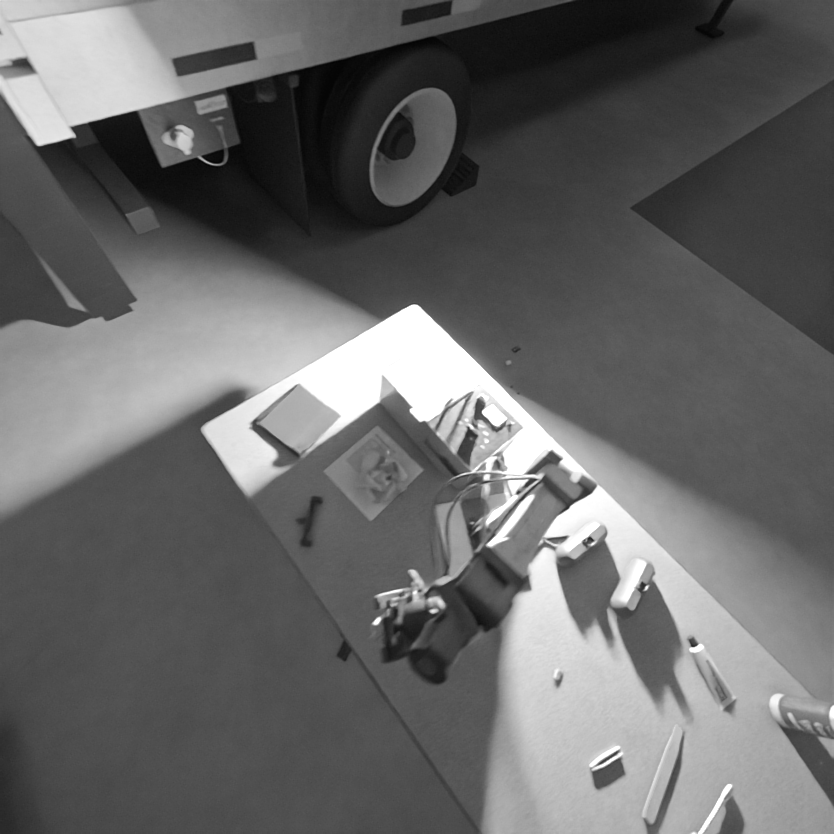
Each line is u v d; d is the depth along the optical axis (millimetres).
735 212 3181
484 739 852
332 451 1100
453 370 1071
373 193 2252
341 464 1086
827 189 3517
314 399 1160
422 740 838
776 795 870
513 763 839
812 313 2740
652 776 858
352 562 978
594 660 946
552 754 854
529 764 842
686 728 906
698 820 834
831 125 4110
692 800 848
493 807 804
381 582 966
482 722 865
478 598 544
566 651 947
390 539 1014
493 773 828
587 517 1104
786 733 925
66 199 1340
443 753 833
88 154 1774
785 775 888
